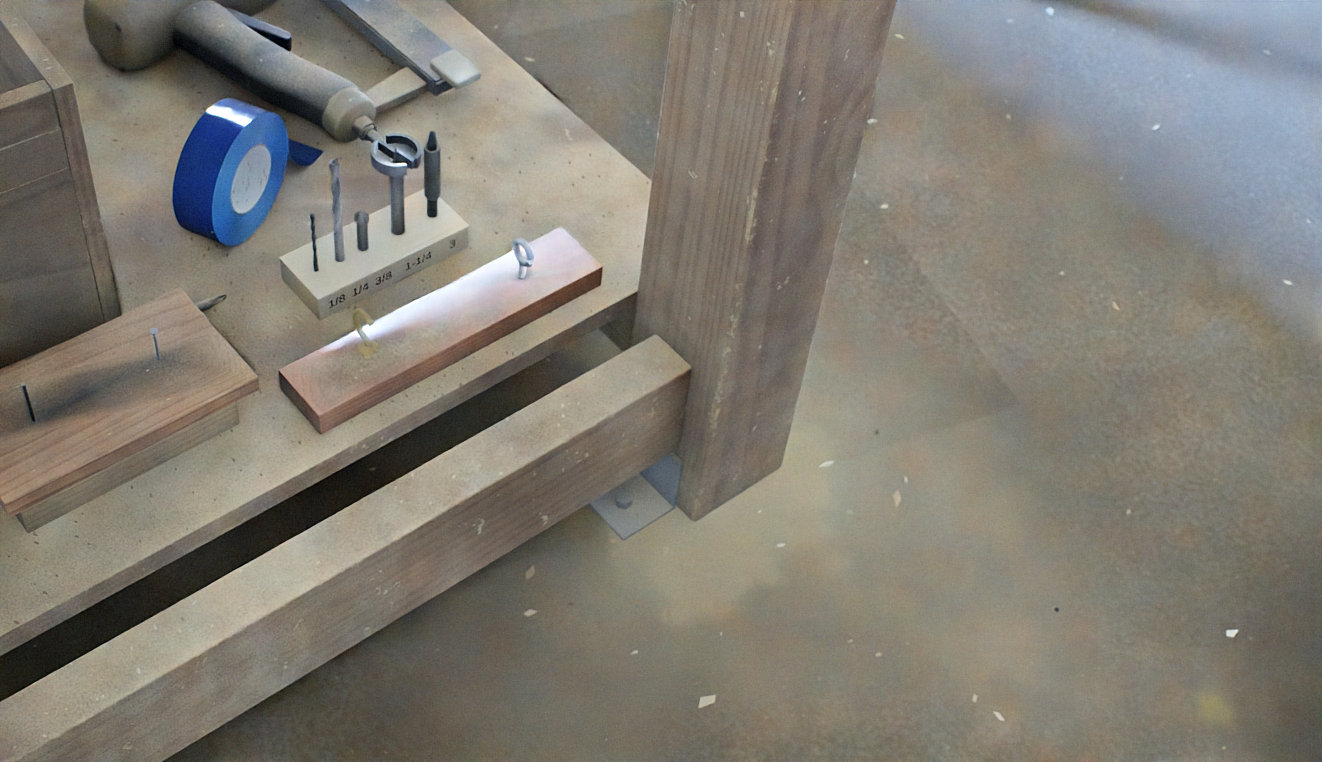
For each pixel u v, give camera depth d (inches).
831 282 55.11
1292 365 54.58
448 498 40.74
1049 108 62.03
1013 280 55.94
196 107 47.98
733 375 43.68
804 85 36.75
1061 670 46.15
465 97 49.29
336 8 50.04
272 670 39.93
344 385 40.85
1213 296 56.33
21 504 36.55
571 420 42.66
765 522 48.54
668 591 46.70
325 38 50.48
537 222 46.17
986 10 65.62
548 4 63.35
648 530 47.99
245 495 39.38
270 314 43.12
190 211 42.55
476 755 42.90
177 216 42.95
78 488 38.26
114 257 43.92
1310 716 45.88
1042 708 45.32
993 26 65.00
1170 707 45.68
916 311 54.60
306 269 43.13
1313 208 59.75
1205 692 46.08
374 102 47.63
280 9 51.19
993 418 51.91
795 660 45.61
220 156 41.91
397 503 40.50
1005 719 44.98
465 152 47.75
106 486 38.88
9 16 37.77
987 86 62.53
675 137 40.00
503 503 42.16
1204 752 44.84
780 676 45.24
